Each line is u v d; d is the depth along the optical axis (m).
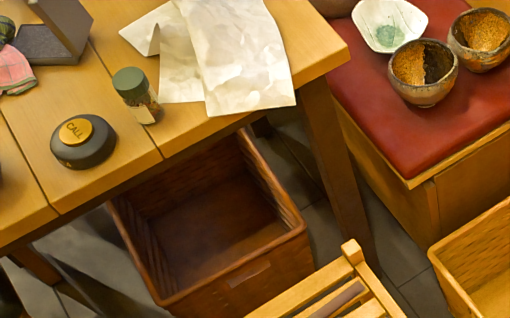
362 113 1.275
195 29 0.939
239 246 1.655
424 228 1.439
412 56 1.272
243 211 1.700
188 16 0.947
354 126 1.460
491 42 1.315
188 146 0.956
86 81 0.982
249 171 1.736
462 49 1.232
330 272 1.113
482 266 1.524
